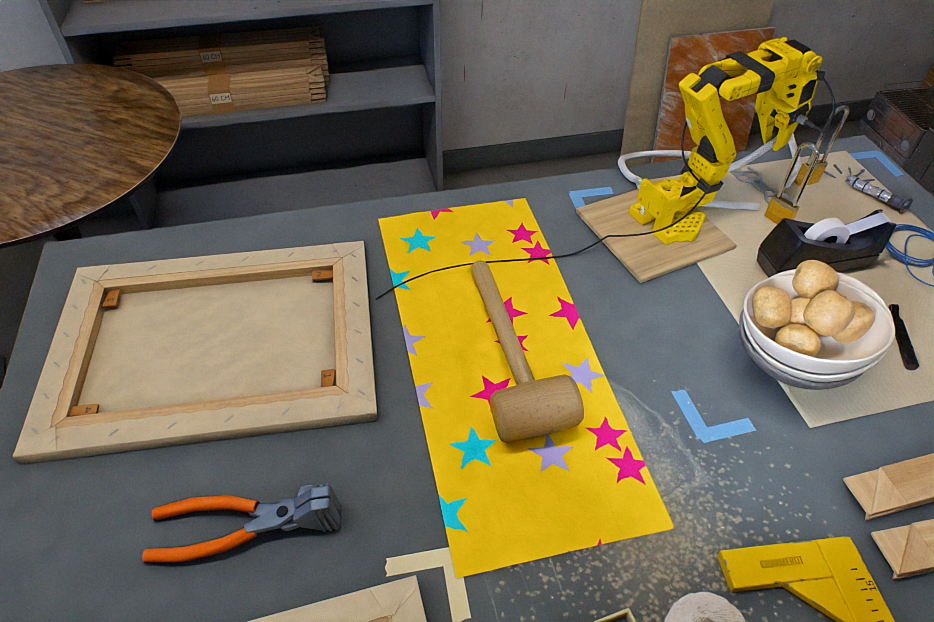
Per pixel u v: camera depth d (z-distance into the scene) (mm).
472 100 2405
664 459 756
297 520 670
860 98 2807
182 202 2280
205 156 2322
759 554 668
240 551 680
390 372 835
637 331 884
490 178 2582
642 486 731
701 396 814
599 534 694
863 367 729
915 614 644
